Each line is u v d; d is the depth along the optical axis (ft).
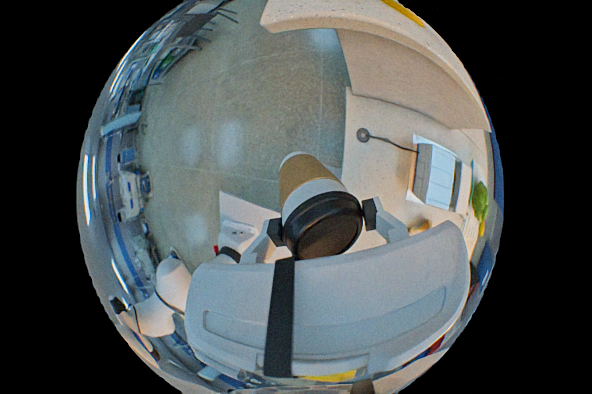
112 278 3.244
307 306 0.222
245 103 4.300
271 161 4.448
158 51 2.039
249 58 3.818
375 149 1.293
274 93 3.900
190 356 6.235
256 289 0.274
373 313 0.171
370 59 0.510
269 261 1.924
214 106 4.771
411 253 0.208
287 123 4.004
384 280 0.202
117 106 4.776
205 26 3.838
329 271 0.256
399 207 1.315
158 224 9.799
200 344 0.184
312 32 2.861
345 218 0.367
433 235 0.202
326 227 0.366
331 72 3.181
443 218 1.085
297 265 0.289
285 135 4.110
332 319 0.191
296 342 0.183
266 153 4.447
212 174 5.485
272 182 4.595
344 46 0.465
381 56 0.433
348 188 1.484
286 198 0.433
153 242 12.641
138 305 0.551
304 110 3.747
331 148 3.755
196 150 5.598
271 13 0.254
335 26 0.274
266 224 0.444
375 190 1.383
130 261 10.888
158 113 6.779
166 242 9.806
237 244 1.651
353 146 1.369
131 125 9.330
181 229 7.683
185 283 0.930
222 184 5.384
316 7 0.199
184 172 6.267
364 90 1.019
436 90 0.403
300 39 3.085
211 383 3.545
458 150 0.813
